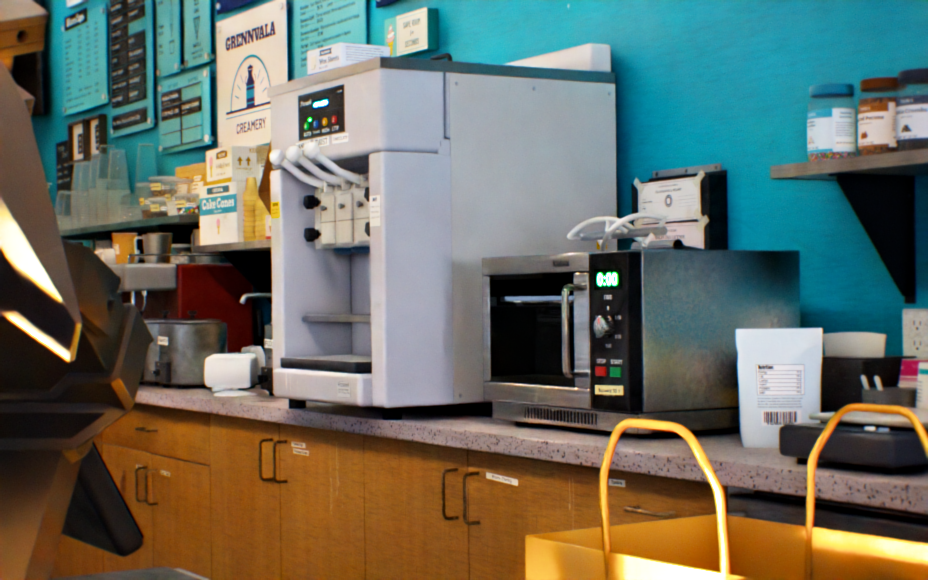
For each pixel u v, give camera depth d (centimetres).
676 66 383.5
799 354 293.0
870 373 310.7
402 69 369.2
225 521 457.2
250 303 575.5
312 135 396.2
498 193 381.9
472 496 343.5
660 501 289.0
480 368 379.3
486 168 380.2
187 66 637.5
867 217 315.8
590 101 395.2
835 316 339.9
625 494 297.8
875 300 330.2
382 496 377.7
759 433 292.3
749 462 268.5
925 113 293.8
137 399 509.5
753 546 99.0
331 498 400.2
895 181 319.5
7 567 67.6
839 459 254.2
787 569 96.7
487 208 380.3
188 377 512.5
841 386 314.9
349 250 403.7
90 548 558.1
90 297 66.3
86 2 748.1
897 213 319.8
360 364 373.8
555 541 94.3
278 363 415.0
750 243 362.1
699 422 318.0
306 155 379.5
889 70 326.2
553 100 389.7
